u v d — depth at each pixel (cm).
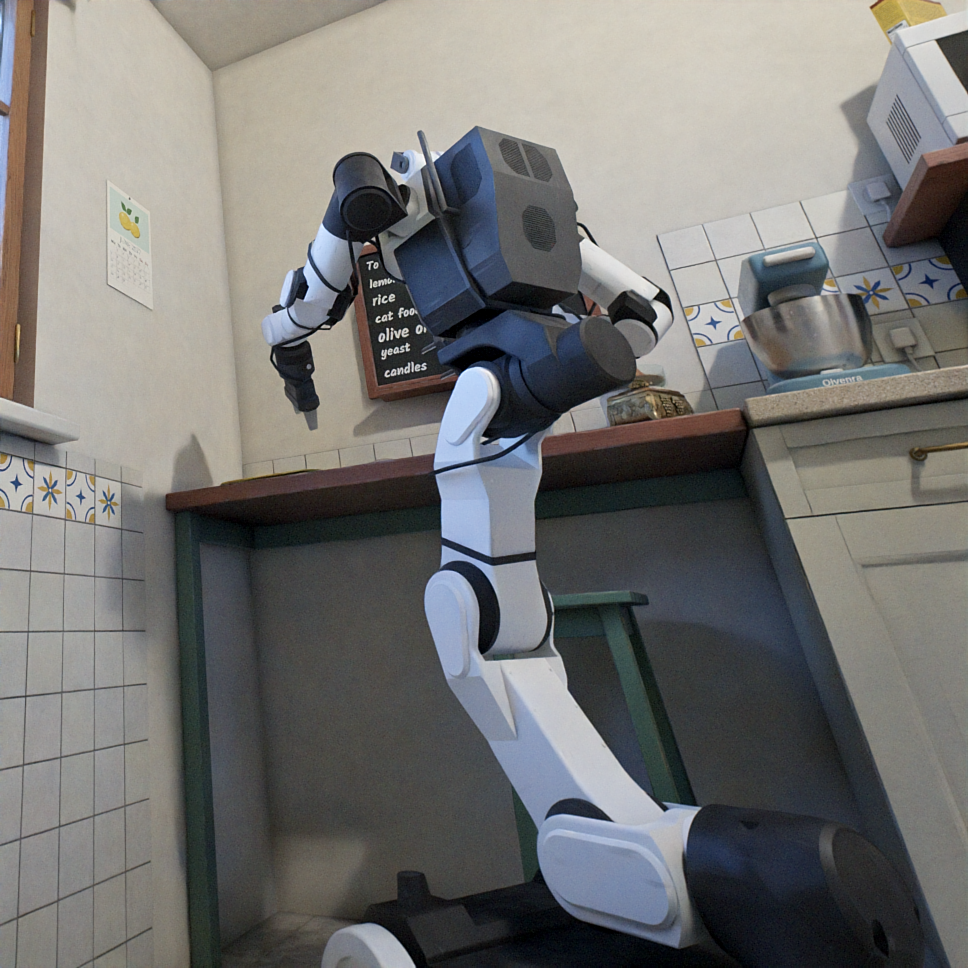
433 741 186.3
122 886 145.6
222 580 208.0
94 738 149.6
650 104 215.2
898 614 121.2
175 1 268.3
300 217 258.0
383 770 189.2
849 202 183.6
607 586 180.4
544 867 108.2
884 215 179.4
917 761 114.4
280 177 267.8
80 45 217.5
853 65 194.2
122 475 180.0
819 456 133.0
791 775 154.5
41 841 132.0
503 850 172.4
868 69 192.3
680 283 195.0
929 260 172.4
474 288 136.4
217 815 178.5
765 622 164.7
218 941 158.8
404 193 147.5
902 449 128.1
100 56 226.0
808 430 134.4
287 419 234.4
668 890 93.3
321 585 212.1
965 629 116.9
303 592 213.8
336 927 176.4
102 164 210.8
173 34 278.4
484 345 136.4
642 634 174.1
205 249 254.0
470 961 107.1
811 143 192.6
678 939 92.1
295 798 196.5
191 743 172.4
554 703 121.2
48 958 126.9
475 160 140.3
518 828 143.6
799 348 147.0
